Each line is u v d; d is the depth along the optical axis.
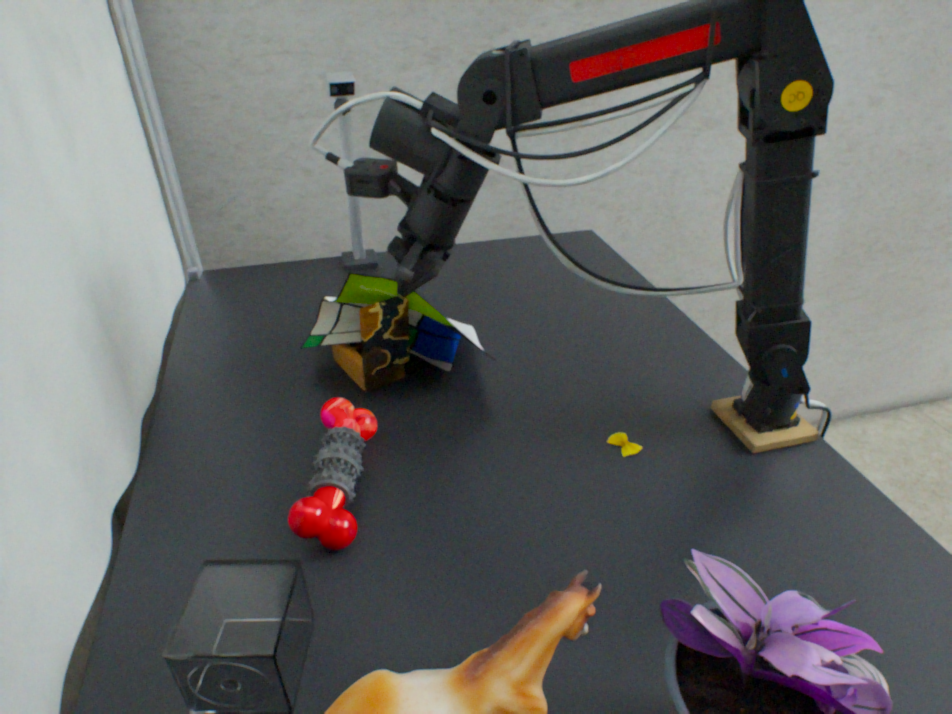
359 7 0.979
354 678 0.483
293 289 1.029
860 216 1.475
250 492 0.647
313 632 0.515
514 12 1.041
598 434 0.724
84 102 0.706
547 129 0.544
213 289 1.029
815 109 0.508
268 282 1.050
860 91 1.293
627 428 0.733
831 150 1.353
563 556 0.579
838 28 1.205
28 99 0.561
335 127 1.065
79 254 0.629
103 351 0.640
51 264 0.543
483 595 0.544
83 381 0.582
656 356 0.861
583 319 0.947
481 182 0.609
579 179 0.526
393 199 1.159
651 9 1.095
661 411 0.760
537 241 1.197
